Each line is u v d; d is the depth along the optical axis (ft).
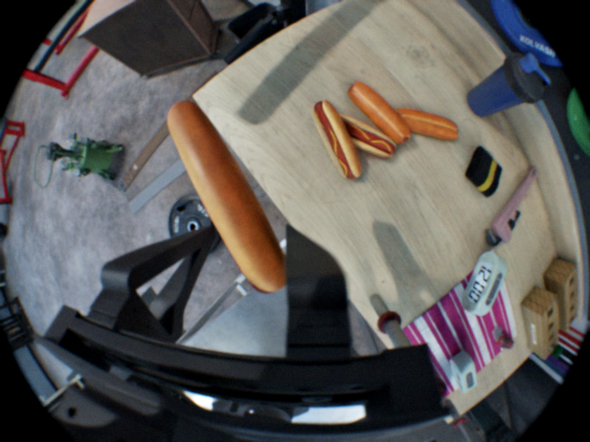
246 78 1.338
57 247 5.086
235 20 2.939
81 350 0.195
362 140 1.257
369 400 0.199
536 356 2.202
